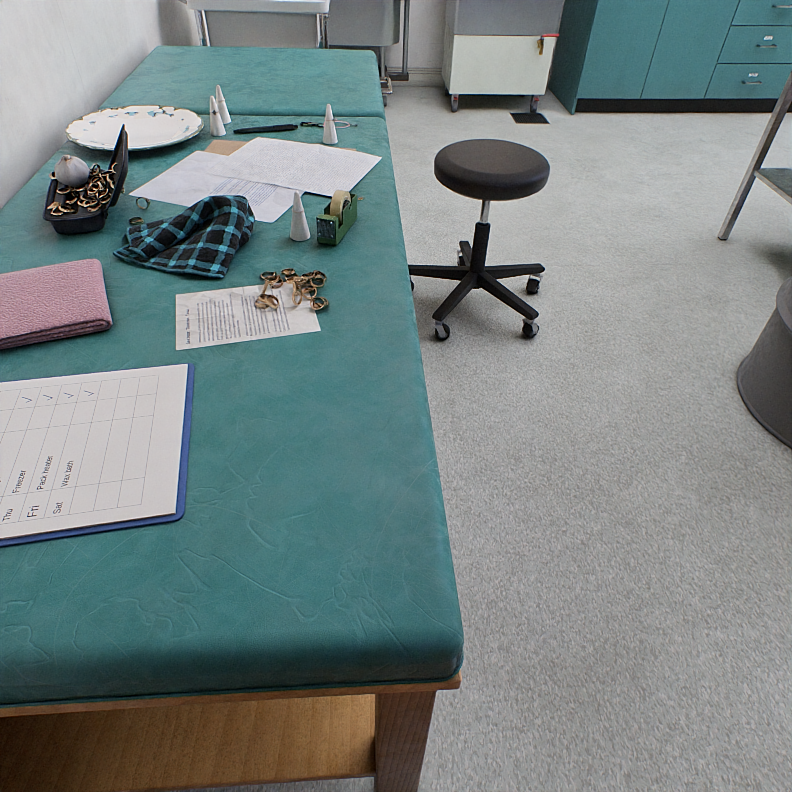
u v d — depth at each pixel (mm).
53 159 1136
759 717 1106
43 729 822
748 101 3736
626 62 3469
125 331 742
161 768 791
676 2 3282
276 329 754
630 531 1400
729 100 3724
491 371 1822
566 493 1478
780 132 3517
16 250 879
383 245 928
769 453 1600
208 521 537
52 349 711
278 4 1885
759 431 1661
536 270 2096
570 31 3658
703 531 1406
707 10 3319
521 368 1836
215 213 888
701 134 3463
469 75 3492
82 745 809
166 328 749
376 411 649
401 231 985
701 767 1042
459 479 1501
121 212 978
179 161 1143
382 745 690
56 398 642
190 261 839
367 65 1702
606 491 1487
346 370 699
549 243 2441
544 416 1681
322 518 543
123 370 679
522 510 1435
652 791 1013
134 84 1498
